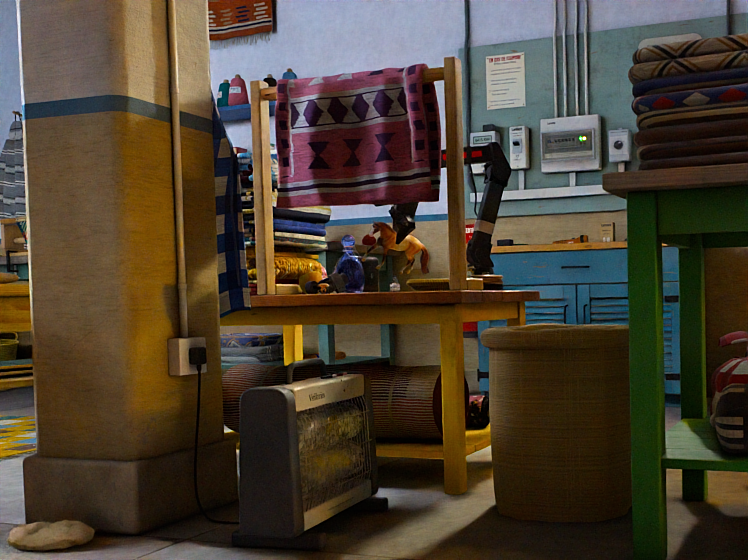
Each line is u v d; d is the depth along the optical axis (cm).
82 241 183.8
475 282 214.8
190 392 197.6
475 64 431.0
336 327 465.9
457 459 212.1
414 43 443.6
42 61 185.3
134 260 182.6
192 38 199.2
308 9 463.0
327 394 180.9
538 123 421.6
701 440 170.2
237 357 423.6
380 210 454.1
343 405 187.4
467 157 252.2
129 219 181.7
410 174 209.7
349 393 190.8
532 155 423.3
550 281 380.6
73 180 184.0
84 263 183.8
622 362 186.6
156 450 187.7
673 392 364.9
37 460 188.8
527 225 427.8
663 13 401.6
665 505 156.8
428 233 445.6
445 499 208.9
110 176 180.6
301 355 282.0
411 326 451.3
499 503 192.0
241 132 480.3
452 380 211.6
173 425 192.5
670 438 173.4
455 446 212.1
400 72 208.8
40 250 187.8
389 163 209.6
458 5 434.8
